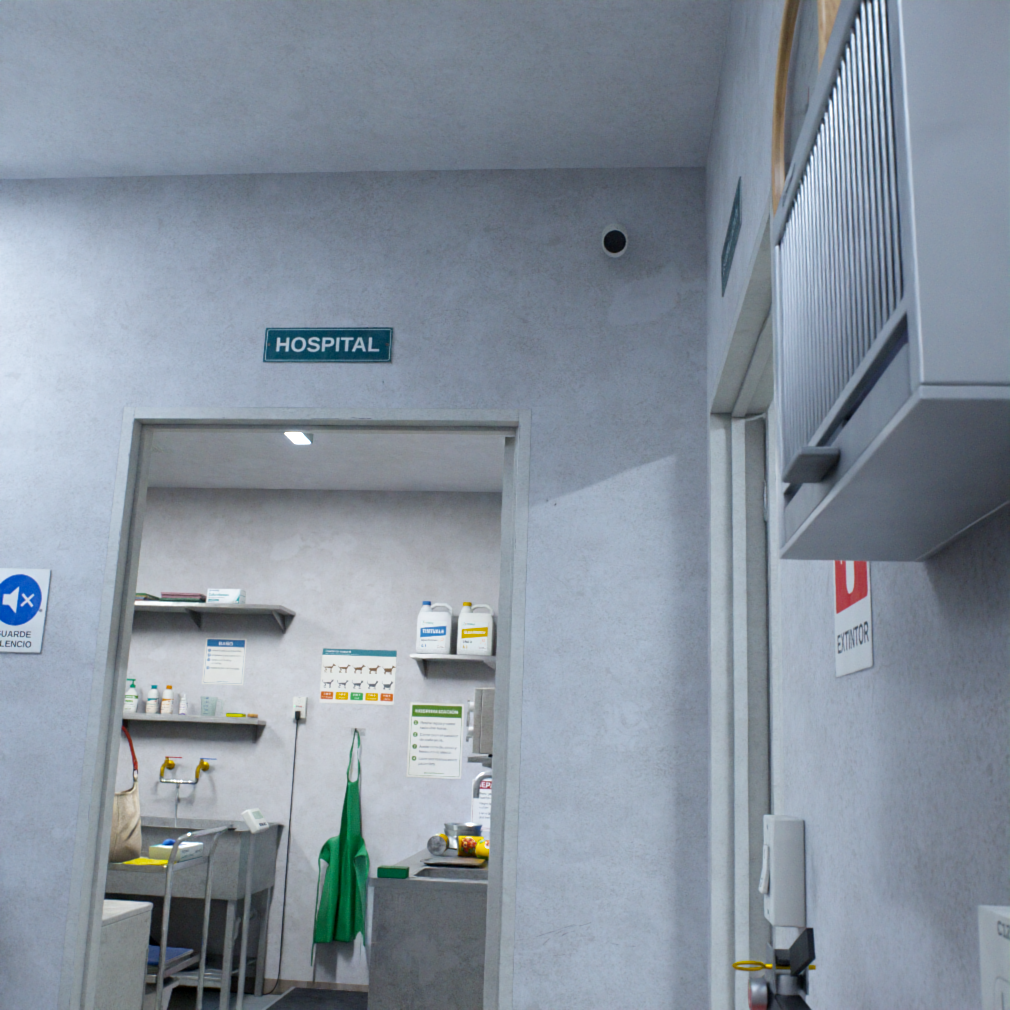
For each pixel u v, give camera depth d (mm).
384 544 6173
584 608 2465
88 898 2458
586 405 2570
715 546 2399
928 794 735
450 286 2668
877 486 553
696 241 2636
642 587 2464
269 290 2711
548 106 2451
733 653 2341
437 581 6098
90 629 2560
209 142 2648
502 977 2307
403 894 3460
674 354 2578
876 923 868
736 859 2240
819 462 580
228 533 6271
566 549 2499
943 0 455
